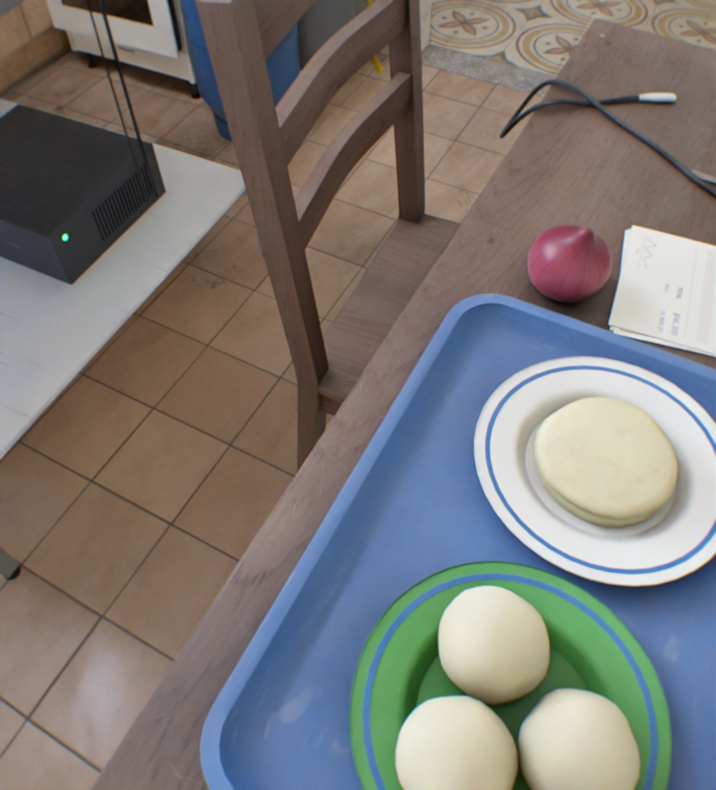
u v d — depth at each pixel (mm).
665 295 614
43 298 1350
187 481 1358
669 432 513
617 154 746
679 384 545
